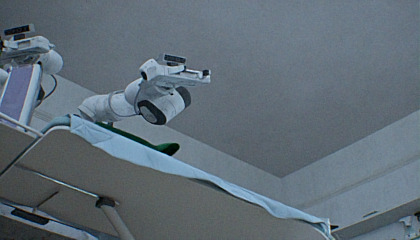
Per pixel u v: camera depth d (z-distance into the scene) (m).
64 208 1.085
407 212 3.011
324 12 2.693
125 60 3.026
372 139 3.653
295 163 4.031
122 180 0.970
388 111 3.448
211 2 2.645
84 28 2.794
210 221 1.129
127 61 3.033
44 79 3.032
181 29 2.814
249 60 3.029
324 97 3.323
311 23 2.766
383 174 3.401
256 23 2.774
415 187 3.140
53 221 1.221
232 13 2.712
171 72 1.372
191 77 1.446
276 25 2.785
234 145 3.807
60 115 2.971
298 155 3.929
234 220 1.125
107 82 3.196
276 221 1.131
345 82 3.191
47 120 2.870
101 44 2.906
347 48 2.929
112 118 1.684
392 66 3.053
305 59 3.016
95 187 0.997
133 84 1.543
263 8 2.679
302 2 2.637
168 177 0.959
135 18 2.738
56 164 0.923
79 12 2.689
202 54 2.986
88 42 2.890
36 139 0.870
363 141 3.714
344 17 2.720
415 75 3.120
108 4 2.646
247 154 3.914
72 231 1.243
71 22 2.751
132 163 0.916
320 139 3.742
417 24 2.740
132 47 2.932
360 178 3.532
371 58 2.997
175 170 0.918
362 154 3.659
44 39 1.232
